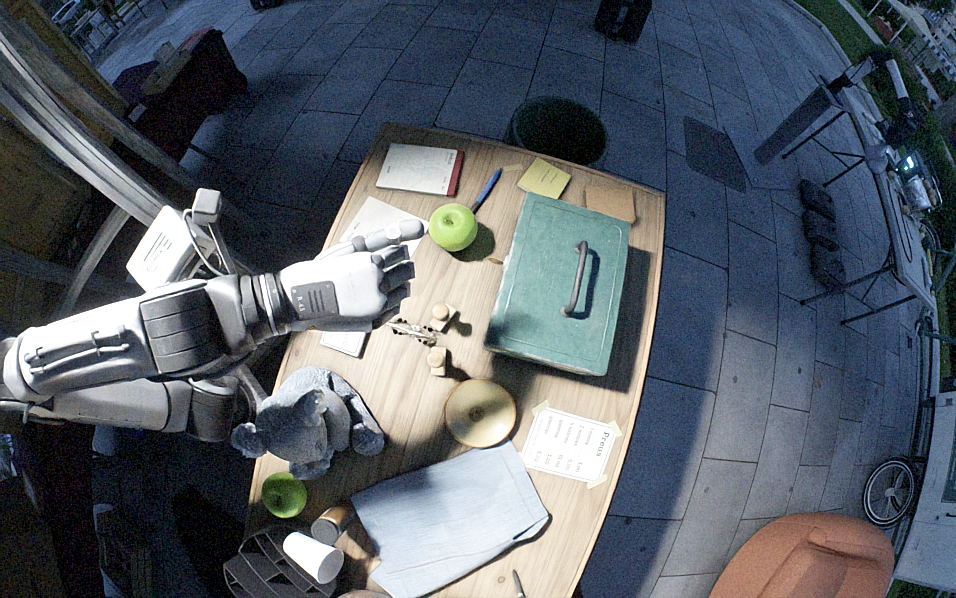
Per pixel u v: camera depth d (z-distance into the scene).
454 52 1.701
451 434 0.497
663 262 1.372
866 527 0.508
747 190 1.490
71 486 0.505
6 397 0.121
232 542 1.025
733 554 1.001
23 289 0.458
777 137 1.316
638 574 1.019
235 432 0.344
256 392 0.683
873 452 1.042
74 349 0.165
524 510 0.473
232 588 0.313
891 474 0.956
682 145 1.548
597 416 0.518
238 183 1.429
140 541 0.909
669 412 1.208
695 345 1.277
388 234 0.311
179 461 1.118
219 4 2.149
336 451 0.502
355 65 1.684
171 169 0.601
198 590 0.919
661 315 1.311
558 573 0.445
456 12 1.830
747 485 1.098
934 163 1.235
